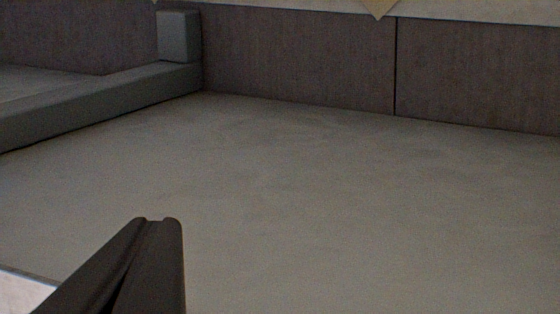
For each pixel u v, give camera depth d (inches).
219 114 20.51
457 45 19.12
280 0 20.94
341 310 11.02
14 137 17.83
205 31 22.66
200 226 13.80
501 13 18.19
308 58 21.21
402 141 18.16
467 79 19.20
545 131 18.58
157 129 19.32
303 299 11.33
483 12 18.39
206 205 14.70
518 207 14.41
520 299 11.26
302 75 21.43
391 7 19.46
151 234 4.01
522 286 11.62
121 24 24.12
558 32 17.92
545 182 15.58
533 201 14.67
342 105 21.04
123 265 3.69
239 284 11.78
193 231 13.60
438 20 19.21
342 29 20.52
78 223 14.00
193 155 17.42
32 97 18.97
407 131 18.88
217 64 22.72
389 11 19.51
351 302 11.23
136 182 15.89
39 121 18.34
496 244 12.96
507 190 15.21
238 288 11.66
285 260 12.51
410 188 15.37
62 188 15.63
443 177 15.92
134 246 3.88
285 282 11.82
